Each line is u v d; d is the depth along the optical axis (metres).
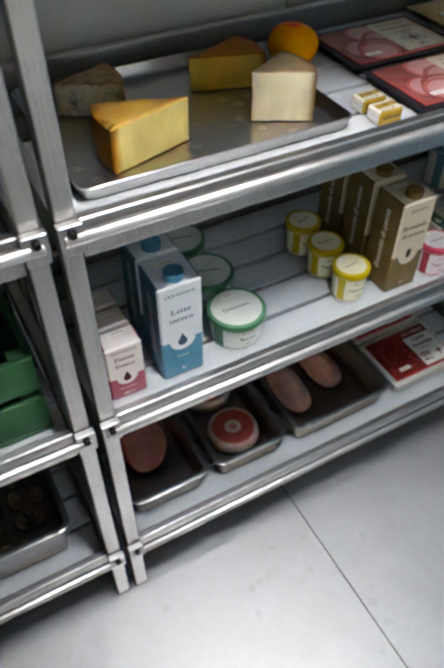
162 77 1.006
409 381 1.522
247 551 1.426
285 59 0.887
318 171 0.806
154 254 0.964
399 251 1.131
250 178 0.787
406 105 0.953
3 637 1.294
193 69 0.946
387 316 1.127
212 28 1.064
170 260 0.952
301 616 1.328
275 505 1.507
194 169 0.813
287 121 0.909
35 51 0.563
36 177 0.762
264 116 0.902
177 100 0.820
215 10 1.082
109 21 1.008
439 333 1.702
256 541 1.443
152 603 1.344
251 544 1.438
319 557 1.418
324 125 0.867
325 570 1.397
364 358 1.534
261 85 0.870
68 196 0.673
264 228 1.336
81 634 1.299
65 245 0.694
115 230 0.708
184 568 1.398
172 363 1.023
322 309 1.165
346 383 1.559
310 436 1.452
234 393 1.534
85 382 1.008
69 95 0.891
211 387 1.008
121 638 1.294
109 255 1.266
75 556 1.248
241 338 1.067
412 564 1.409
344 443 1.431
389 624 1.319
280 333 1.121
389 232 1.118
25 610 1.161
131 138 0.792
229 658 1.270
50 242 1.219
